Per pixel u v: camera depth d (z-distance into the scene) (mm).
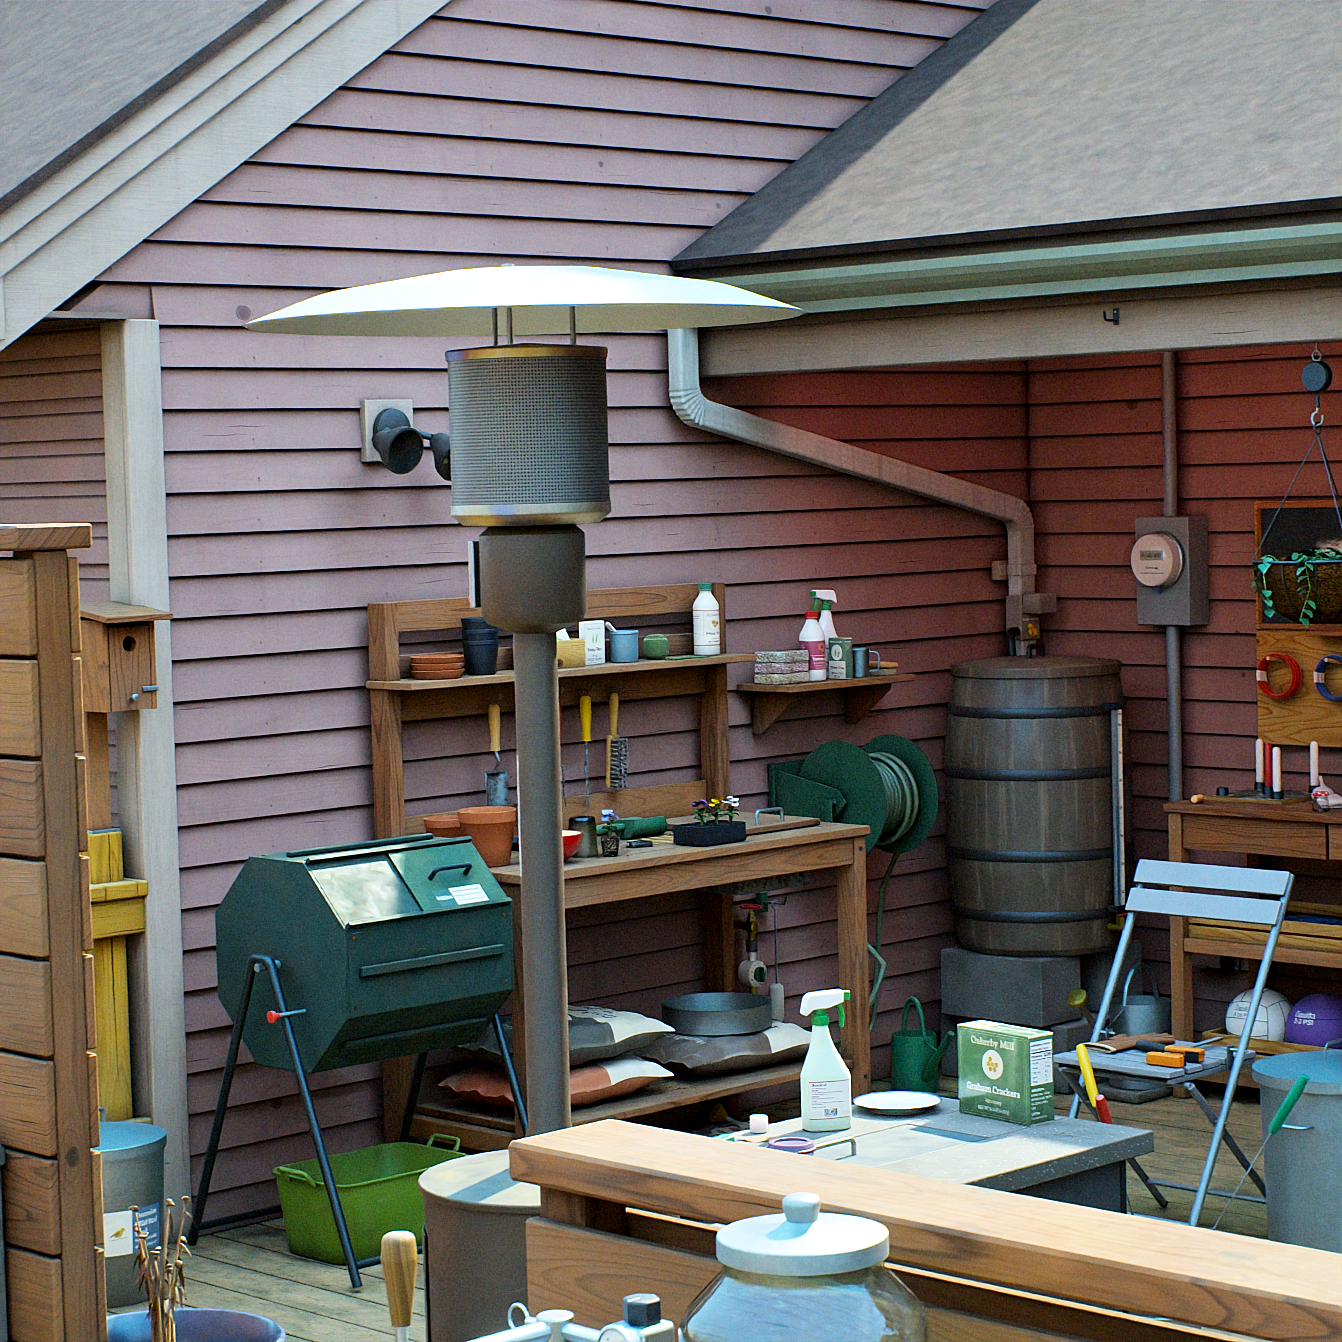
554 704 4612
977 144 8634
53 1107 4507
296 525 7925
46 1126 4503
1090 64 8856
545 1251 2834
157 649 7626
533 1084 4642
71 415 7746
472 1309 4532
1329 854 8712
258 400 7834
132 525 7567
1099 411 9758
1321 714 9193
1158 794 9679
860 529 9418
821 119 9249
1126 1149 5712
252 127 7768
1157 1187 8007
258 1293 7201
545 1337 2601
